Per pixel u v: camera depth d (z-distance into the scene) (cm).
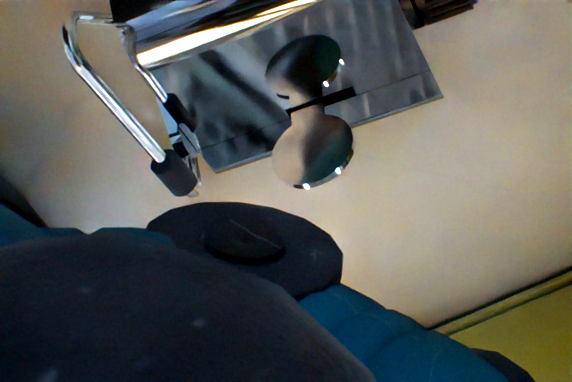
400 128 22.8
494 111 22.7
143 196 23.8
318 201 24.4
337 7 14.4
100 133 22.2
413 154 23.5
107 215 24.1
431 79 15.5
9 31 20.1
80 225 24.3
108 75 21.1
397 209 24.8
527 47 21.4
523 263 26.7
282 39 14.8
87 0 19.7
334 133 15.1
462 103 22.5
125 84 21.3
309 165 15.0
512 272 27.0
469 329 27.7
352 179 23.9
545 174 24.3
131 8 14.7
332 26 14.7
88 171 23.0
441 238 25.7
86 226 24.3
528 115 22.9
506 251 26.3
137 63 14.9
